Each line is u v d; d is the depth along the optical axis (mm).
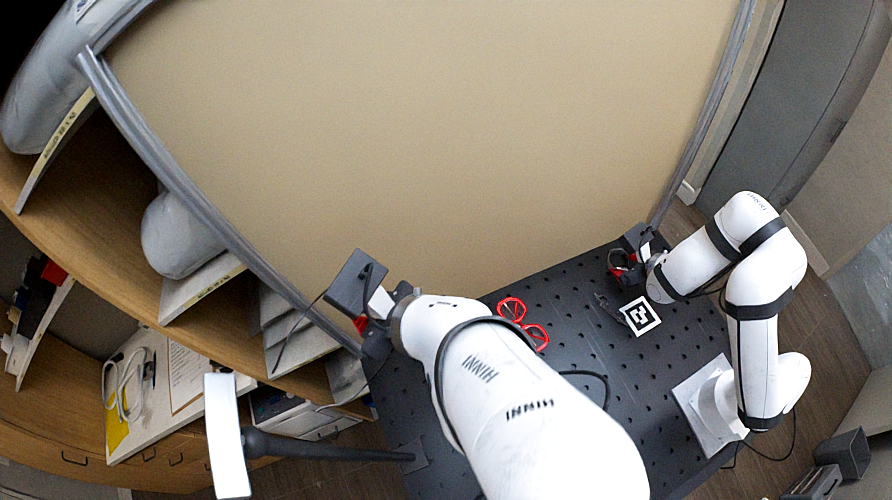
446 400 217
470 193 473
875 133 729
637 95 409
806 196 1512
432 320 316
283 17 161
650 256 663
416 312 335
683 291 505
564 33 285
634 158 551
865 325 1445
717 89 417
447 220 502
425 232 503
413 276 588
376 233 456
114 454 534
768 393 333
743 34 295
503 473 134
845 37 374
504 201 521
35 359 287
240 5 127
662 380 662
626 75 367
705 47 338
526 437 138
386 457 462
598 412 150
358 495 1318
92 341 588
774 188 1266
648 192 682
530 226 614
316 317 520
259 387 1053
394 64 257
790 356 386
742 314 329
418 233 498
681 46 332
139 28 72
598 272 784
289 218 356
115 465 576
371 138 323
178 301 386
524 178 492
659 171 622
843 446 928
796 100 851
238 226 320
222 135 221
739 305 334
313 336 743
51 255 141
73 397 452
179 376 643
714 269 461
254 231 340
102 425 565
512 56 297
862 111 743
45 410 290
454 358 225
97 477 547
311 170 318
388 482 1344
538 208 575
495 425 156
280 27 167
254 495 1300
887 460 683
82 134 167
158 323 374
